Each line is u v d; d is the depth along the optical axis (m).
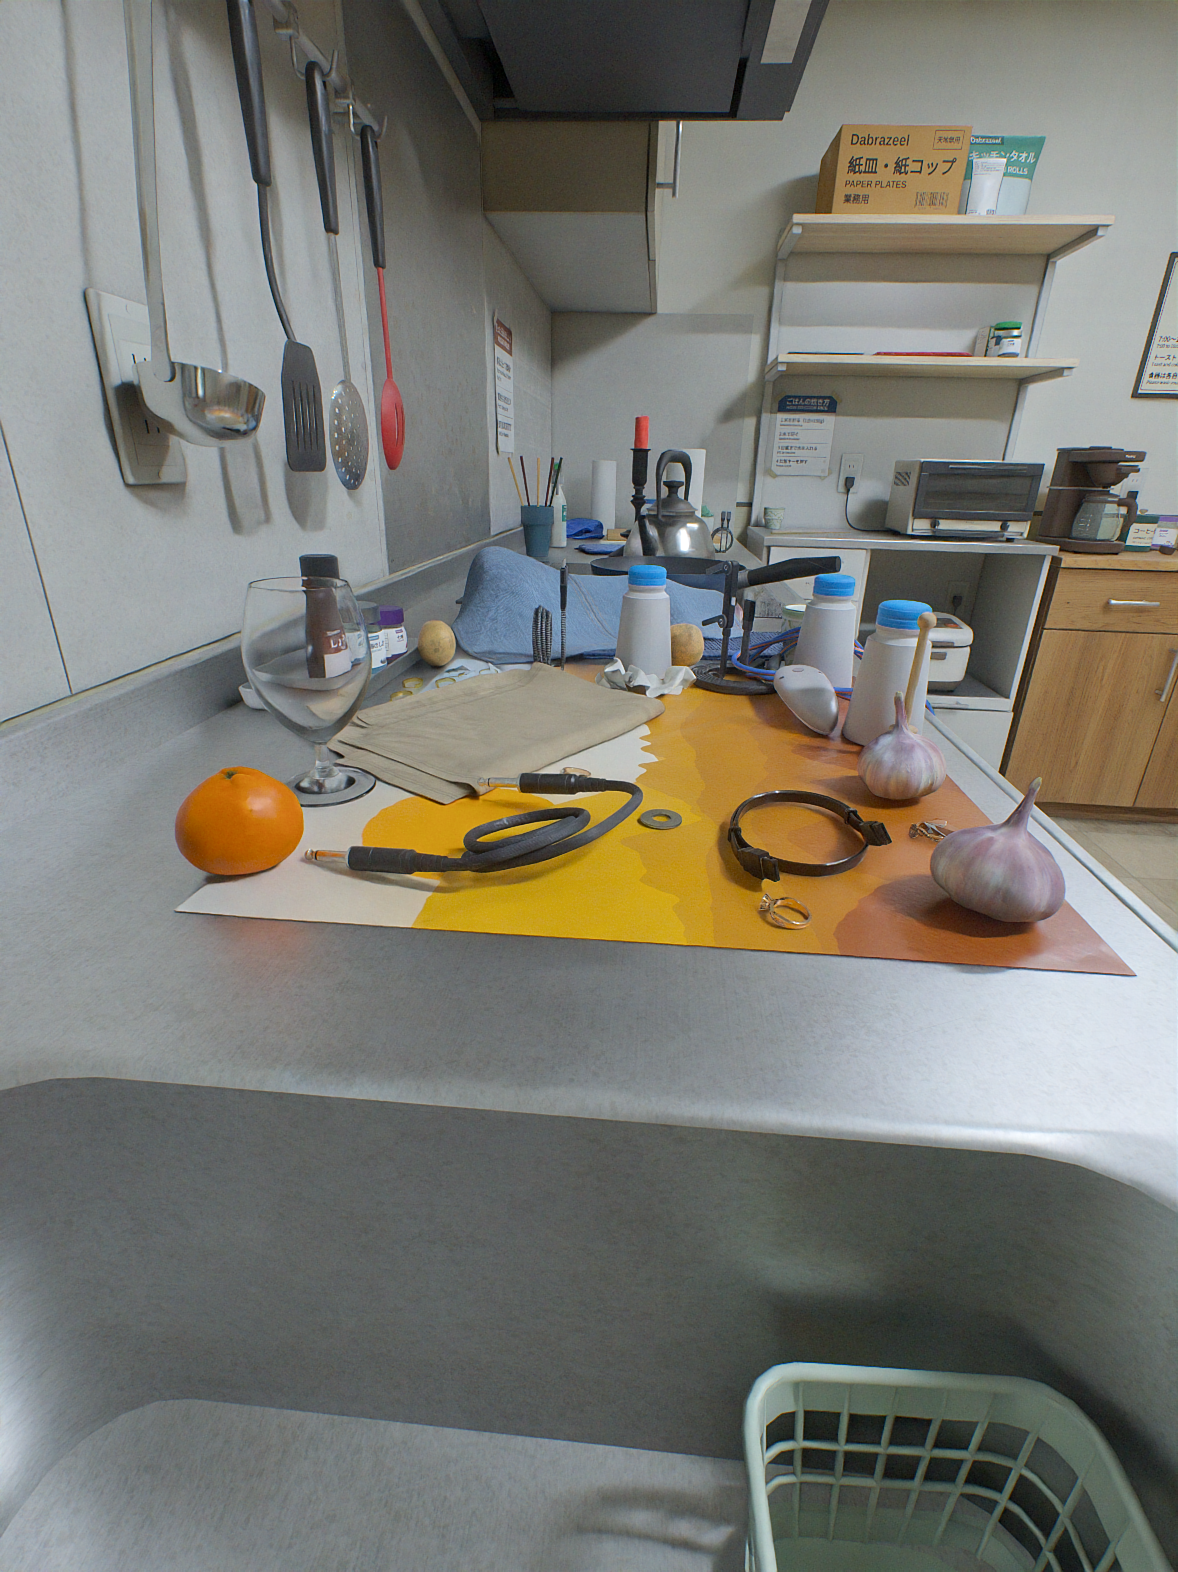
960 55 2.091
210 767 0.518
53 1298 0.290
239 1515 0.295
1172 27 2.033
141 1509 0.296
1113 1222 0.238
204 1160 0.274
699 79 1.250
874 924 0.355
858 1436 0.304
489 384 1.623
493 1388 0.313
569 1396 0.311
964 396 2.394
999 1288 0.265
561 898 0.369
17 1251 0.276
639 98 1.320
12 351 0.436
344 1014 0.289
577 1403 0.312
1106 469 2.174
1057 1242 0.250
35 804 0.444
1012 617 2.354
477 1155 0.262
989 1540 0.282
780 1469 0.308
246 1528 0.291
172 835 0.423
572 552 1.926
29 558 0.456
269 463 0.730
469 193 1.379
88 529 0.502
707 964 0.324
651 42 1.147
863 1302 0.275
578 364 2.468
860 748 0.585
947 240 2.124
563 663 0.782
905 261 2.266
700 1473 0.307
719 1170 0.255
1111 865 2.214
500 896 0.370
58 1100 0.264
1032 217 1.964
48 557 0.471
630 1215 0.267
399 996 0.300
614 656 0.845
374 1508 0.298
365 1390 0.318
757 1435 0.246
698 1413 0.308
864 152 1.959
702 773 0.528
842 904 0.371
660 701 0.642
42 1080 0.260
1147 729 2.329
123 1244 0.294
